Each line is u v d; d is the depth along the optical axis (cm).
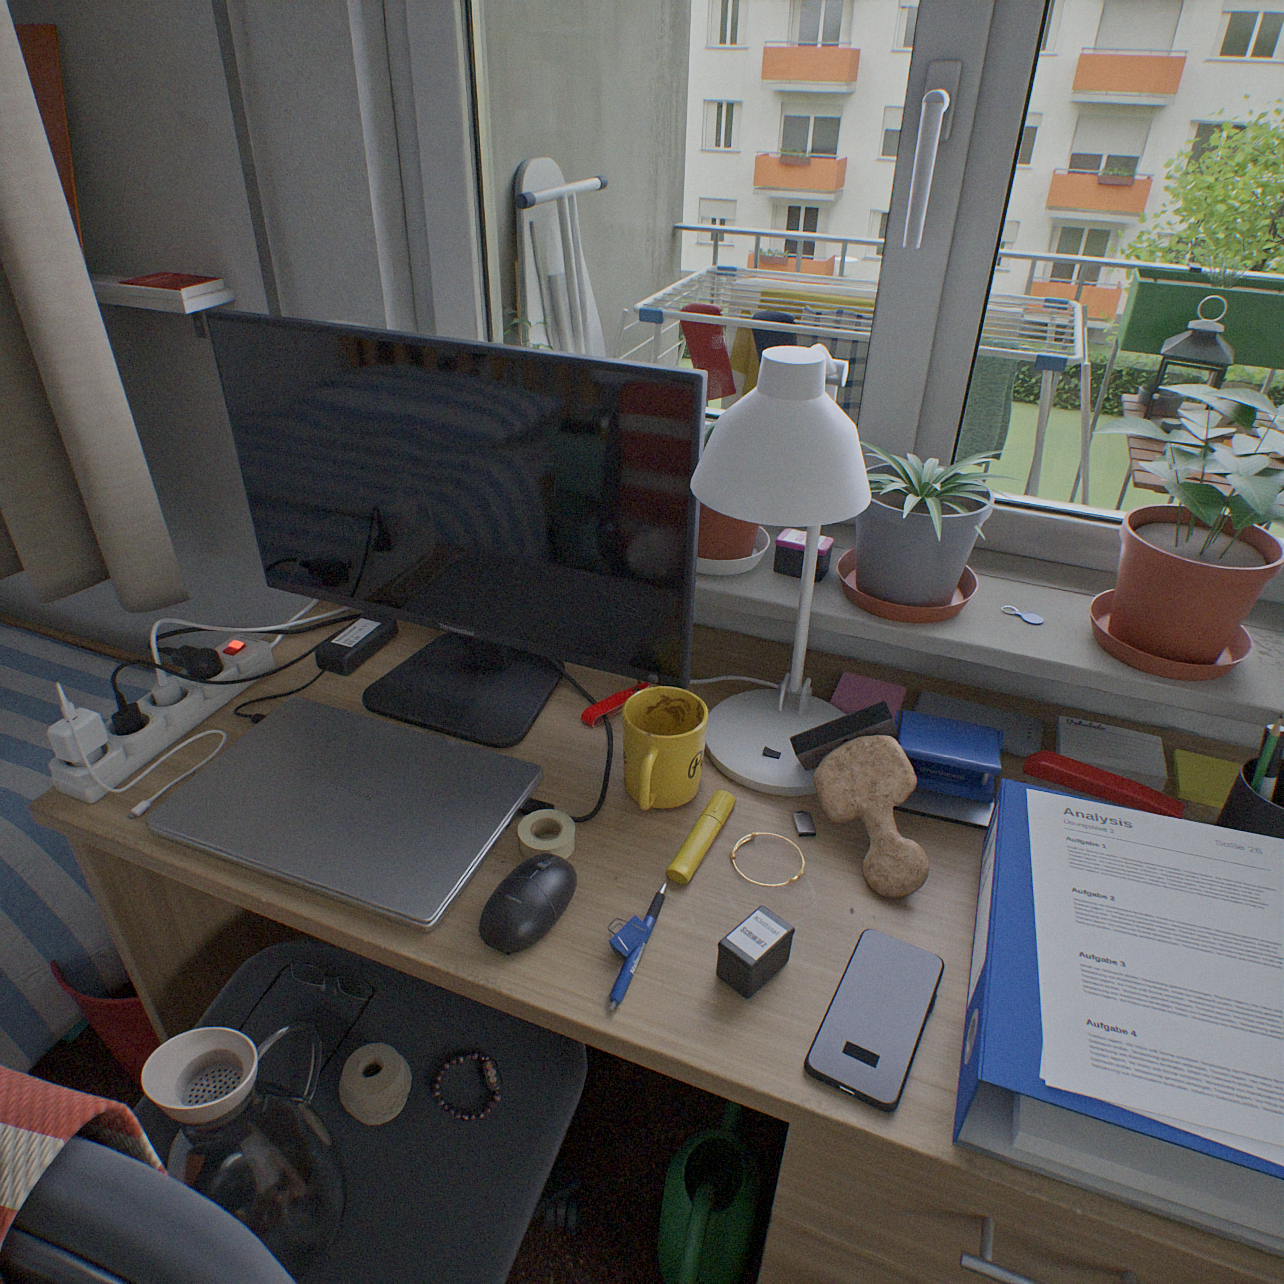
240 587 155.7
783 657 114.2
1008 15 82.5
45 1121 43.6
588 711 101.9
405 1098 89.1
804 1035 69.9
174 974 109.5
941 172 89.2
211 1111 66.5
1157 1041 60.4
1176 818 78.6
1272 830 78.7
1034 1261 66.1
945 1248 69.6
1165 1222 58.5
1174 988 64.0
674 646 90.6
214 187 117.5
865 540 94.1
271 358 92.1
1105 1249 62.3
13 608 187.6
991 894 72.6
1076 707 107.5
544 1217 123.5
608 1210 128.1
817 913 80.0
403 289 119.5
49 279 103.3
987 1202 64.7
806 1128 66.0
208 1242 43.5
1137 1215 58.9
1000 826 78.1
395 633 116.3
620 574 88.8
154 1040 127.9
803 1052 68.7
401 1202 83.3
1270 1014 62.2
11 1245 40.8
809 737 89.6
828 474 63.0
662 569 86.6
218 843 83.5
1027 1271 67.1
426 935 77.4
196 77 110.5
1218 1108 56.5
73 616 180.3
